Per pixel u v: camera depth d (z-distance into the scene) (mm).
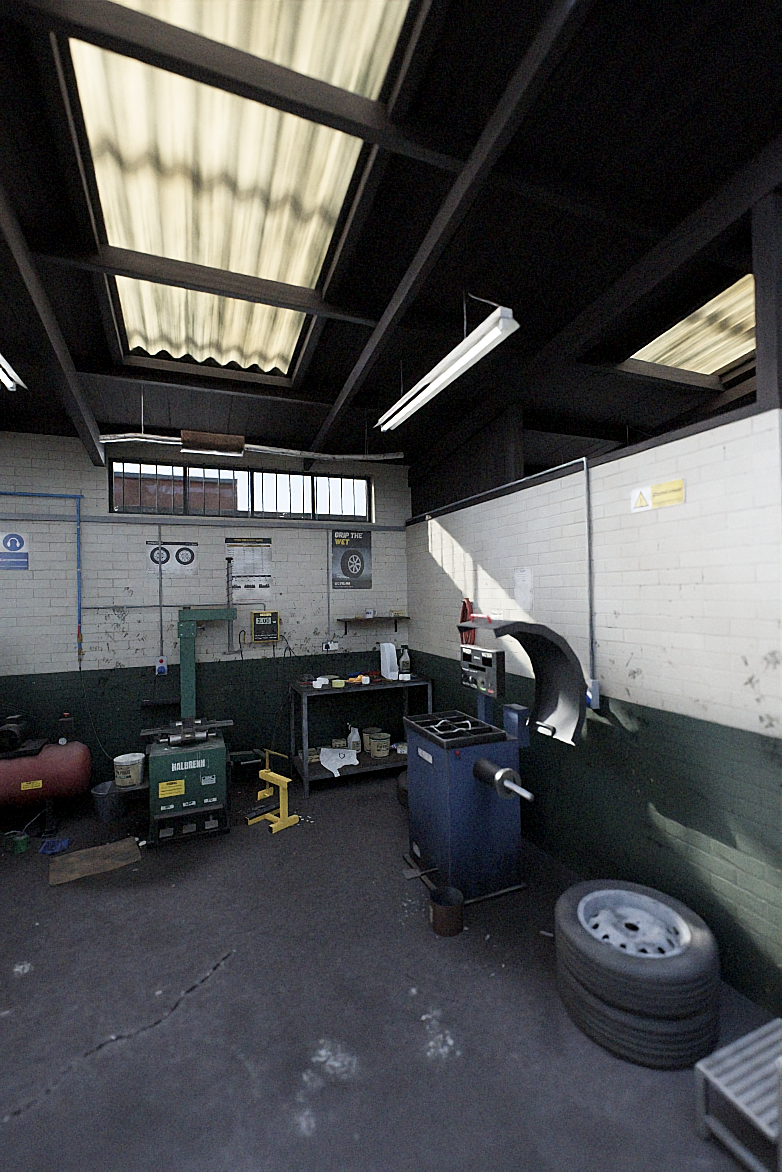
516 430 3567
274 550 4731
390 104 1832
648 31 1692
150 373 3347
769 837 1982
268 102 1728
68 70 1700
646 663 2505
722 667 2148
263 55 1708
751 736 2040
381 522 5152
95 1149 1553
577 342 2965
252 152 2033
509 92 1717
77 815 3942
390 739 5145
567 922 2039
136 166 2056
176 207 2253
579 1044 1878
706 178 2258
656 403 4436
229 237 2429
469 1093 1703
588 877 2894
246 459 4648
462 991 2137
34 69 1678
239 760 4574
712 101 1929
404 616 5103
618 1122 1601
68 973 2284
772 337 1979
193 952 2403
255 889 2906
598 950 1879
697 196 2349
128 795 3505
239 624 4596
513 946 2400
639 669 2545
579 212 2262
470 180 1958
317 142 2006
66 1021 2025
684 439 2297
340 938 2480
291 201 2291
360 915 2653
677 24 1679
